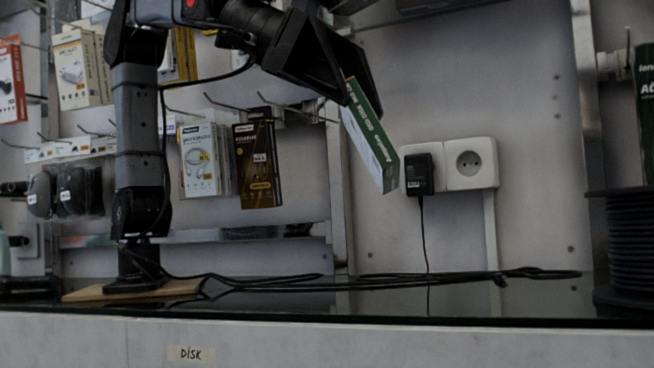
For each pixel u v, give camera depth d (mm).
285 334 609
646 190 486
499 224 937
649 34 848
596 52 880
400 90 1020
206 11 683
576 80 867
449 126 979
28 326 797
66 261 1381
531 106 921
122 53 896
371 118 577
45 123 1387
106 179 1330
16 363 806
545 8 916
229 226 1147
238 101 1173
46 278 1019
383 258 1024
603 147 845
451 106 979
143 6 839
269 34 641
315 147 1091
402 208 1011
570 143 893
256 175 1010
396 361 554
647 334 461
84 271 1353
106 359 728
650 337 460
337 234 1032
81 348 749
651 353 459
